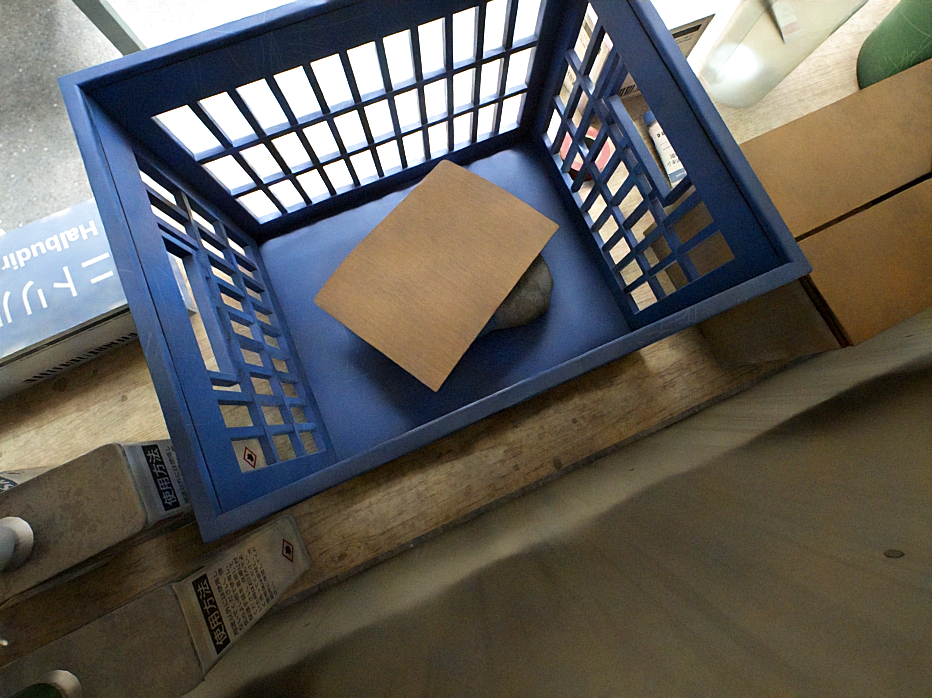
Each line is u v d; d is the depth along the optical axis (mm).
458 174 396
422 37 735
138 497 238
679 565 265
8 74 696
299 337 420
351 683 298
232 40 244
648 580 264
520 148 466
